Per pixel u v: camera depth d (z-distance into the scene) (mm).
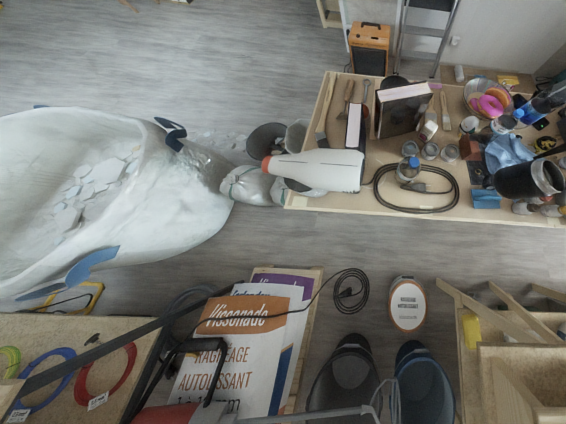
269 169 392
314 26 2089
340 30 2100
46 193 839
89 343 627
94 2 1929
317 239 1194
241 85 1653
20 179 781
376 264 1165
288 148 1058
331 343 991
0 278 604
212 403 563
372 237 1228
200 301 798
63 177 878
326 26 2075
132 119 764
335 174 372
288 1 2242
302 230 1208
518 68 2014
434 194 609
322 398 817
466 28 1639
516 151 680
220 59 1758
